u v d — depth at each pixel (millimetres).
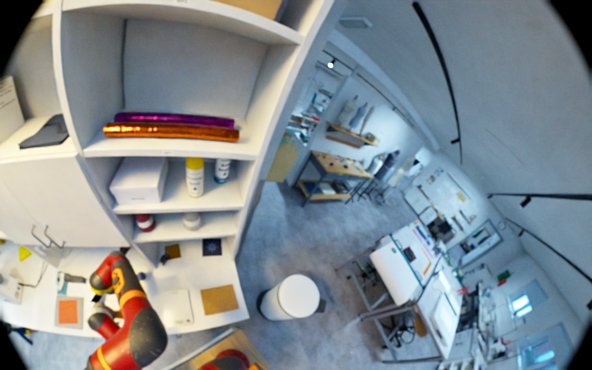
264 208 2463
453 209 4371
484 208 3350
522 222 1302
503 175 1156
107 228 344
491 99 501
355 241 2795
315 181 3189
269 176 1141
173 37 269
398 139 3298
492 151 1045
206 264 920
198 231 668
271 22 204
